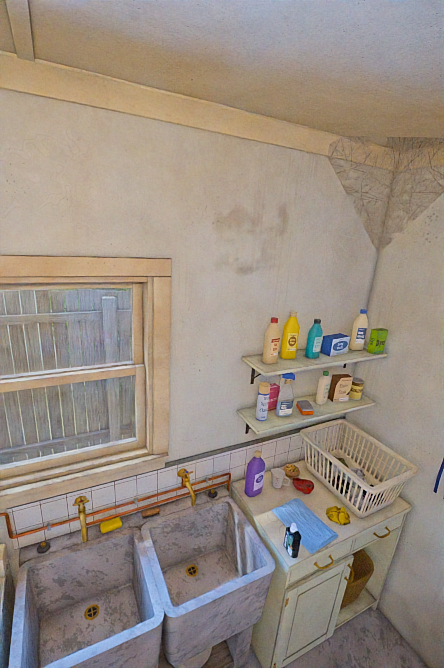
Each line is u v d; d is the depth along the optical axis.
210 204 1.383
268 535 1.601
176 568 1.755
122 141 1.169
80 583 1.533
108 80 1.040
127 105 1.128
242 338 1.671
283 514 1.717
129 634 1.187
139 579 1.499
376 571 2.060
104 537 1.556
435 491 1.652
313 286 1.774
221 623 1.417
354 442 2.198
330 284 1.824
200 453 1.783
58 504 1.489
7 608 1.313
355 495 1.848
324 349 1.805
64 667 1.083
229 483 1.892
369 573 1.958
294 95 1.085
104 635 1.441
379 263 1.916
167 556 1.731
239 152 1.369
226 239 1.464
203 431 1.745
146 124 1.185
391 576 2.011
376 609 2.112
